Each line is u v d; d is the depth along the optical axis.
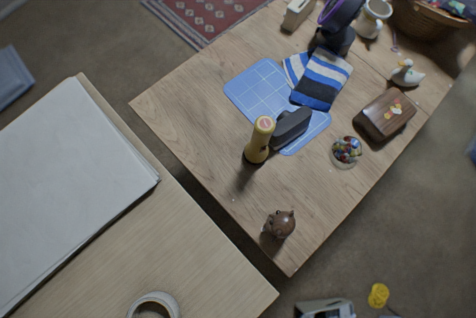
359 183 0.635
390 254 1.250
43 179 0.560
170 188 0.586
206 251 0.544
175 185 0.589
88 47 1.644
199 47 1.636
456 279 1.201
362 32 0.768
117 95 1.526
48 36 1.682
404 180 1.375
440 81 0.739
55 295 0.507
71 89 0.636
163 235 0.553
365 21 0.732
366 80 0.732
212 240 0.551
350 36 0.713
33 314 0.492
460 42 0.796
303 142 0.665
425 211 1.320
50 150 0.583
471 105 1.540
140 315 0.501
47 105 0.621
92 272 0.526
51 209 0.539
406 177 1.380
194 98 0.707
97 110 0.617
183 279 0.526
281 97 0.707
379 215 1.314
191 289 0.519
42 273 0.496
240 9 1.746
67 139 0.592
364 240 1.273
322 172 0.643
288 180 0.636
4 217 0.530
